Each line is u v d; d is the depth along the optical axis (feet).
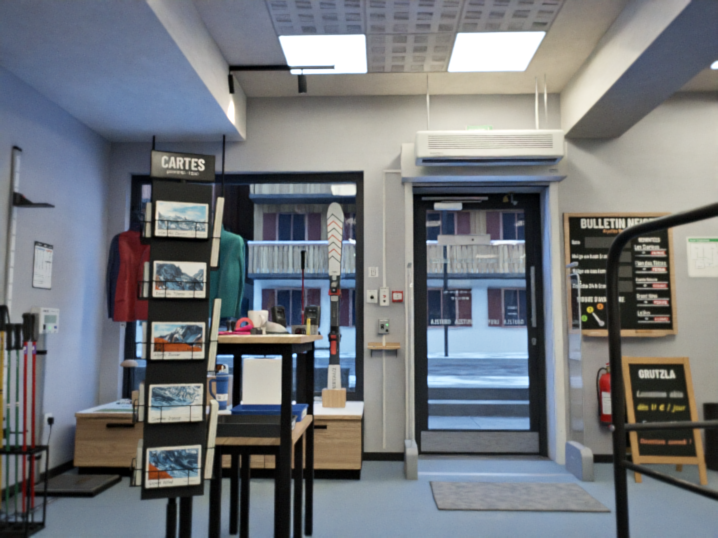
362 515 10.889
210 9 12.088
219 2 11.830
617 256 4.740
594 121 14.879
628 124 15.089
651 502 11.759
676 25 10.205
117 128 15.474
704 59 11.477
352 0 11.749
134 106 13.951
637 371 13.980
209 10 12.126
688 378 13.793
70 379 14.413
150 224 5.881
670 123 16.096
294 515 9.423
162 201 5.894
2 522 10.099
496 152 14.500
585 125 15.170
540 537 9.748
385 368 15.698
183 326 5.792
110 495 12.171
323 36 13.195
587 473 13.386
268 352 7.576
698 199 15.859
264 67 14.609
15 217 12.126
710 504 11.632
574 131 15.627
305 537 9.723
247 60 14.366
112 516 10.798
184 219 5.883
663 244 15.718
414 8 12.028
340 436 13.440
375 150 16.314
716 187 15.874
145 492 5.590
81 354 14.946
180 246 5.905
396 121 16.376
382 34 13.109
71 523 10.401
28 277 12.698
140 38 10.702
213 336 6.024
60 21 10.119
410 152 15.467
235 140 16.429
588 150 16.101
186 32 11.452
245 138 16.467
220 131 15.689
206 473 5.872
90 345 15.411
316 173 16.598
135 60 11.574
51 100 13.597
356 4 11.888
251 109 16.561
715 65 14.589
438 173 15.383
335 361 14.913
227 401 14.865
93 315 15.574
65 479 12.874
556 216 15.744
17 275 12.312
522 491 12.473
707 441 14.607
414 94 16.408
